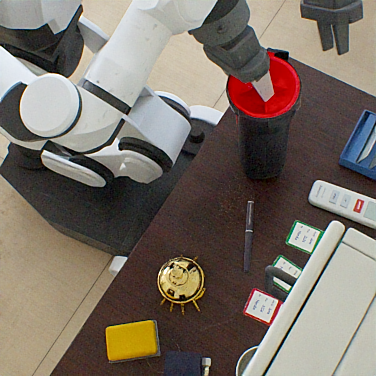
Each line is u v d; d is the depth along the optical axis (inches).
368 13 88.39
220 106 85.52
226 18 33.13
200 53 88.96
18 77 32.08
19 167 77.86
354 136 49.19
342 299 15.39
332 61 86.20
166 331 45.39
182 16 30.37
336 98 50.74
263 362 15.06
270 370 14.98
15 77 32.04
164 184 73.99
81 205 75.09
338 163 48.68
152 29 30.66
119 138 59.65
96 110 30.63
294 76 38.86
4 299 78.83
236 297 45.74
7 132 31.17
